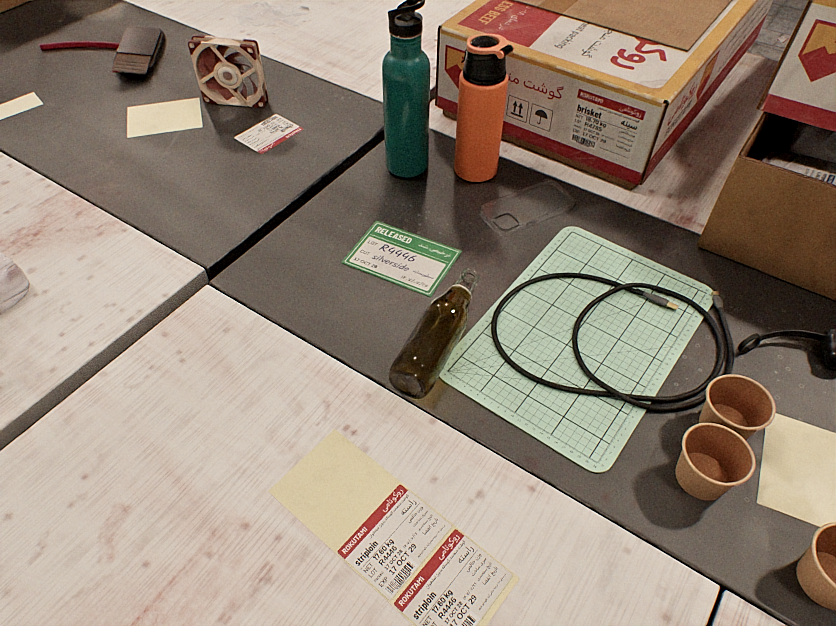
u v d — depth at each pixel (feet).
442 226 3.323
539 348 2.804
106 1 4.941
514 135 3.708
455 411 2.605
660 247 3.226
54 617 2.104
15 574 2.191
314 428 2.553
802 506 2.352
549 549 2.247
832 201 2.711
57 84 4.180
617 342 2.827
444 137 3.829
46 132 3.839
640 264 3.138
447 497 2.368
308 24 4.730
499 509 2.340
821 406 2.629
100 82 4.200
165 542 2.260
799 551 2.249
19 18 4.750
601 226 3.326
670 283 3.057
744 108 4.029
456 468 2.443
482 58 3.035
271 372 2.727
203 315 2.929
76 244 3.225
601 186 3.536
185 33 4.630
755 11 3.923
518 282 3.058
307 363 2.758
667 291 2.993
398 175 3.548
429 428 2.554
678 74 3.223
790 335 2.809
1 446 2.588
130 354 2.786
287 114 3.978
